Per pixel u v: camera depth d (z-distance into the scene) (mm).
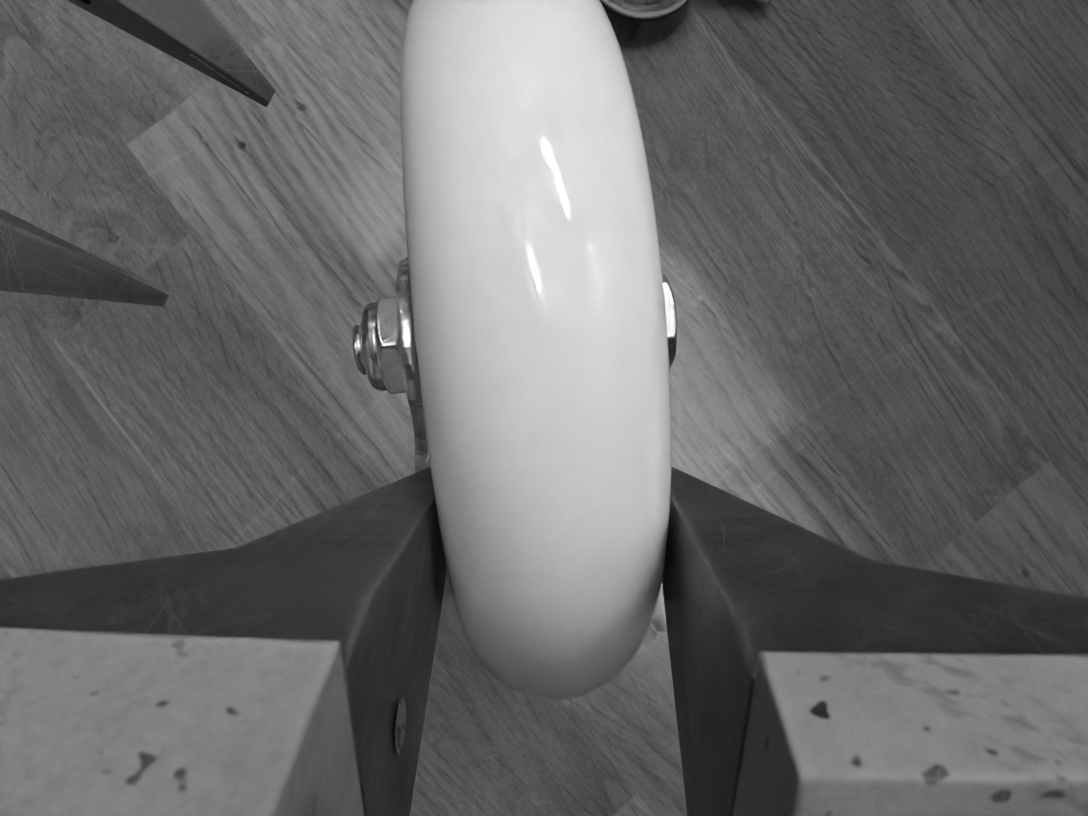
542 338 76
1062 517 375
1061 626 61
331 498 370
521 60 81
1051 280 377
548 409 78
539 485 80
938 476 374
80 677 53
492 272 77
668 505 93
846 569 73
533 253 76
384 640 70
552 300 76
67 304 370
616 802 369
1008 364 376
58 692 51
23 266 124
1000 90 379
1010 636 60
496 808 368
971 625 61
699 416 373
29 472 368
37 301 370
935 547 373
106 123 372
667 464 89
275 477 370
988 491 374
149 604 64
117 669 53
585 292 77
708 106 376
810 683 52
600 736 369
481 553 87
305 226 373
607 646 96
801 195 376
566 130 79
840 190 376
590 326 77
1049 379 376
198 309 371
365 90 374
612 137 82
